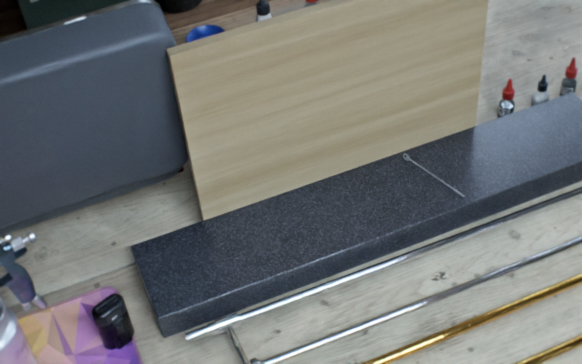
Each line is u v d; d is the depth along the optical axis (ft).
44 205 4.245
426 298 4.092
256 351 4.032
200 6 11.078
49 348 4.105
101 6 10.182
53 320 4.220
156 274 4.186
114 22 3.724
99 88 3.781
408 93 4.443
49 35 3.681
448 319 4.082
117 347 4.060
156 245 4.317
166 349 4.073
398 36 4.160
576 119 4.749
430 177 4.516
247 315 4.105
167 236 4.354
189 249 4.284
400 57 4.255
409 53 4.261
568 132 4.681
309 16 3.873
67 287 4.393
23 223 4.635
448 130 4.756
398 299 4.184
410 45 4.229
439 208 4.359
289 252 4.227
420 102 4.522
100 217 4.704
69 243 4.586
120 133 4.063
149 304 4.267
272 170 4.421
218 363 4.000
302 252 4.221
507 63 5.390
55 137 3.906
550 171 4.485
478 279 4.150
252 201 4.513
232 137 4.167
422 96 4.498
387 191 4.467
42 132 3.848
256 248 4.259
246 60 3.896
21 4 9.758
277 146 4.324
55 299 4.327
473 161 4.576
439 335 3.962
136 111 3.991
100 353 4.067
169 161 4.374
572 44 5.482
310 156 4.463
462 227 4.476
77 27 3.708
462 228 4.471
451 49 4.357
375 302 4.182
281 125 4.242
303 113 4.247
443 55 4.362
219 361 4.007
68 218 4.715
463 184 4.464
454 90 4.564
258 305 4.218
